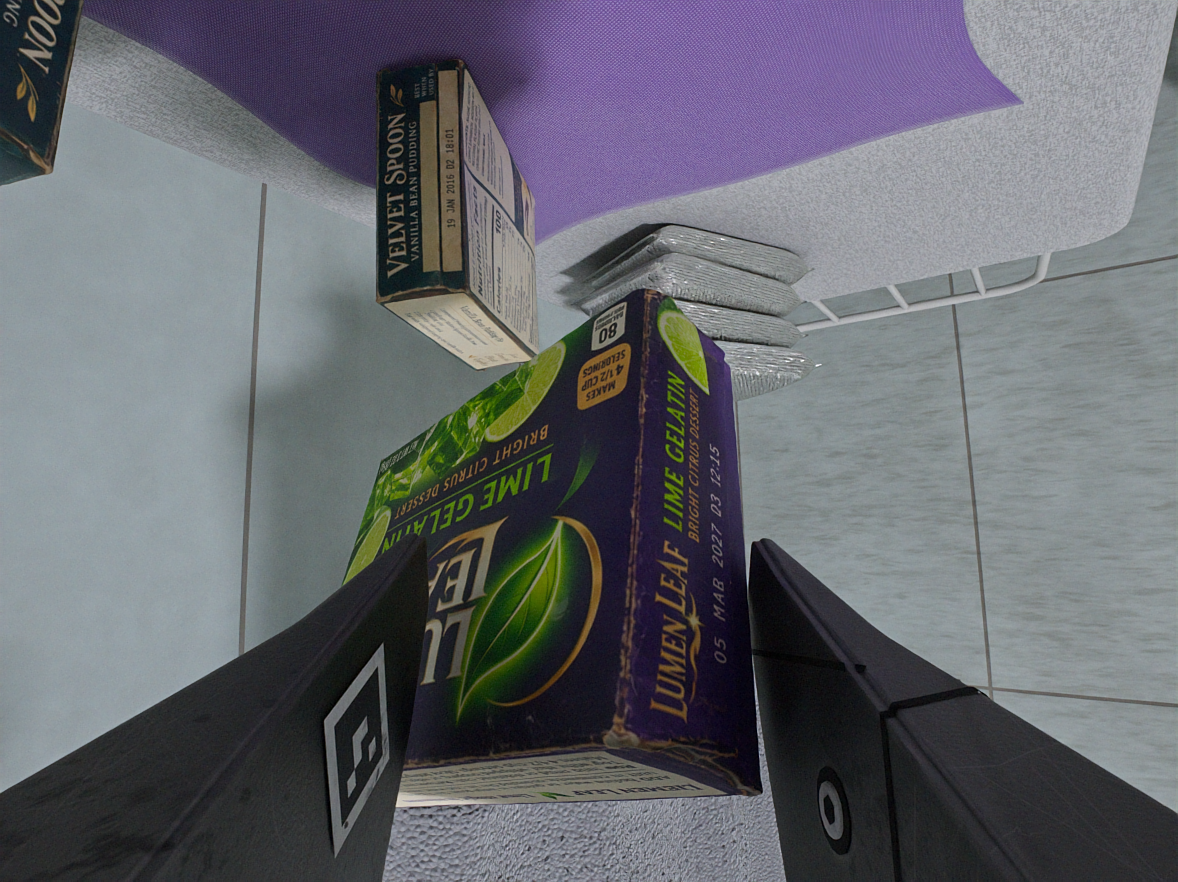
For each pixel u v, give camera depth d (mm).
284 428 417
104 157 347
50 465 315
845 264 428
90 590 324
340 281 462
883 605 705
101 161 346
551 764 79
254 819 51
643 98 258
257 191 417
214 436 381
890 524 709
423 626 96
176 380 367
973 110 266
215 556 375
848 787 62
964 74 244
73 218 333
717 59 237
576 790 93
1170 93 598
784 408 791
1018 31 223
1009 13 215
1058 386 631
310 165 303
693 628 81
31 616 303
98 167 344
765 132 282
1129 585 584
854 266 432
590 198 337
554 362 117
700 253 368
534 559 93
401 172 228
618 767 77
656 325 106
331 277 456
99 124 346
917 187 330
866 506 725
